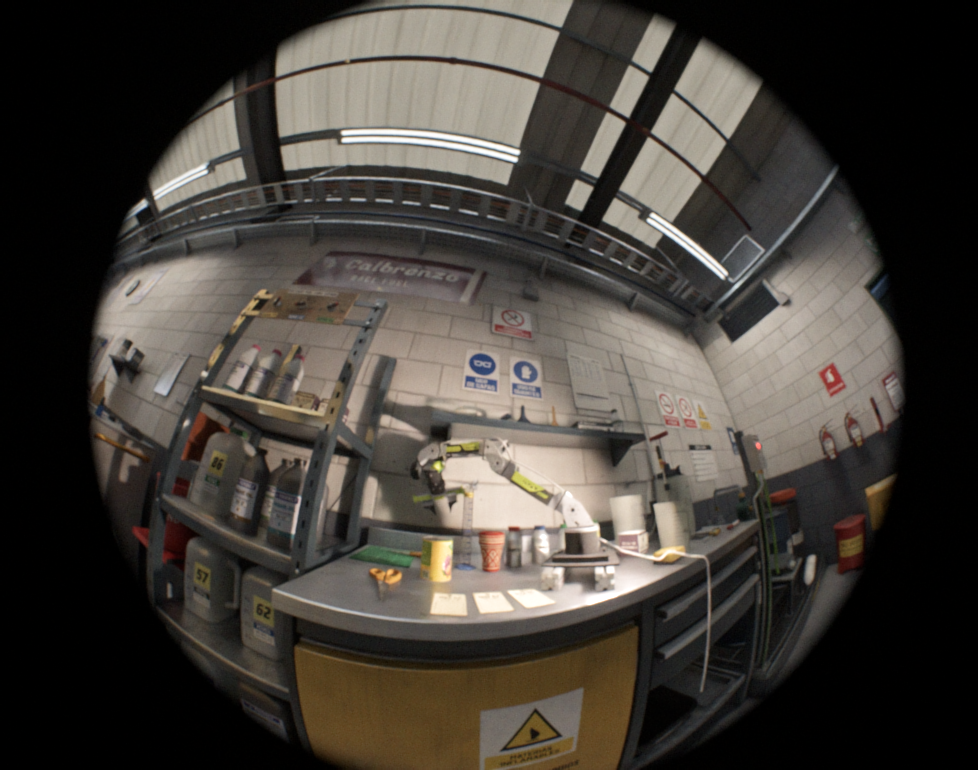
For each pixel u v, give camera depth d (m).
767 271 1.353
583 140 1.499
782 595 0.462
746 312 1.714
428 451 0.760
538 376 1.314
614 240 1.690
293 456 0.756
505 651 0.245
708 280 2.192
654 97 0.751
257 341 0.932
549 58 0.780
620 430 1.119
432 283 1.489
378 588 0.315
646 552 0.555
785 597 0.426
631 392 1.487
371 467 0.847
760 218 1.257
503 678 0.205
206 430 0.459
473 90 1.111
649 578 0.343
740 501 0.827
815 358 0.929
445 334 1.299
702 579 0.379
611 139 1.428
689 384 1.821
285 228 1.319
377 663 0.183
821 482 0.735
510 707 0.172
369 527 0.707
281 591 0.183
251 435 0.682
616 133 1.358
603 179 1.742
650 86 0.751
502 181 1.995
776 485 1.182
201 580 0.210
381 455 0.884
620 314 2.028
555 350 1.473
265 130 0.779
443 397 1.102
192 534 0.312
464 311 1.437
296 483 0.449
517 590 0.380
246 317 0.560
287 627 0.166
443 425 0.878
